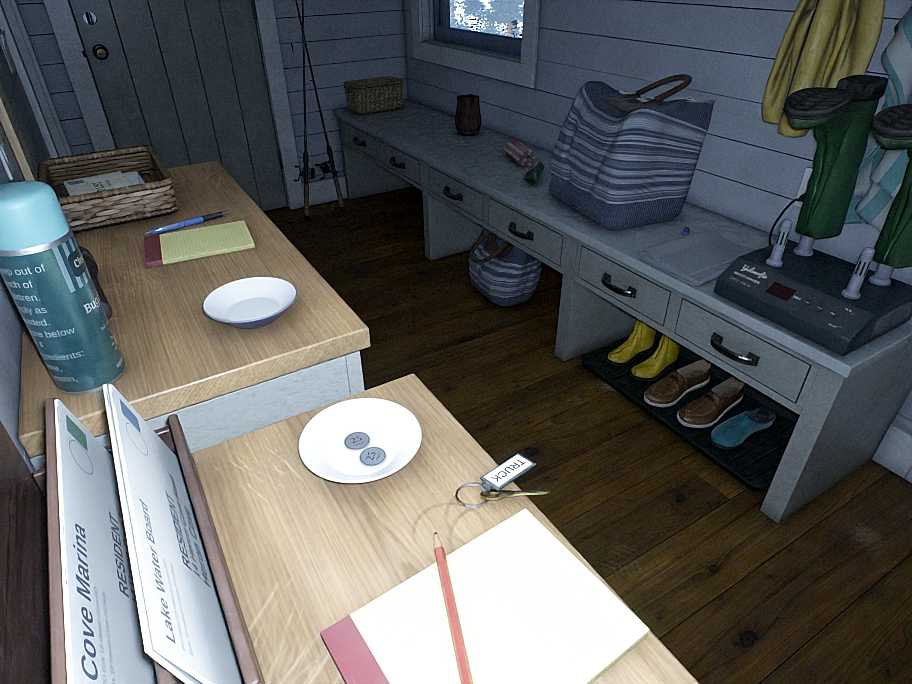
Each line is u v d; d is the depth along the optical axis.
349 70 3.342
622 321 2.255
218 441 0.647
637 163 1.730
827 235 1.432
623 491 1.657
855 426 1.496
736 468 1.714
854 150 1.315
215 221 0.961
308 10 3.085
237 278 0.789
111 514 0.407
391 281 2.741
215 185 1.113
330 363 0.675
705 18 1.797
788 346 1.349
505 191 2.182
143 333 0.677
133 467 0.385
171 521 0.395
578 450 1.795
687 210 1.996
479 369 2.152
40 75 2.532
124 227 0.946
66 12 2.572
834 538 1.510
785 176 1.730
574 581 0.415
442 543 0.453
